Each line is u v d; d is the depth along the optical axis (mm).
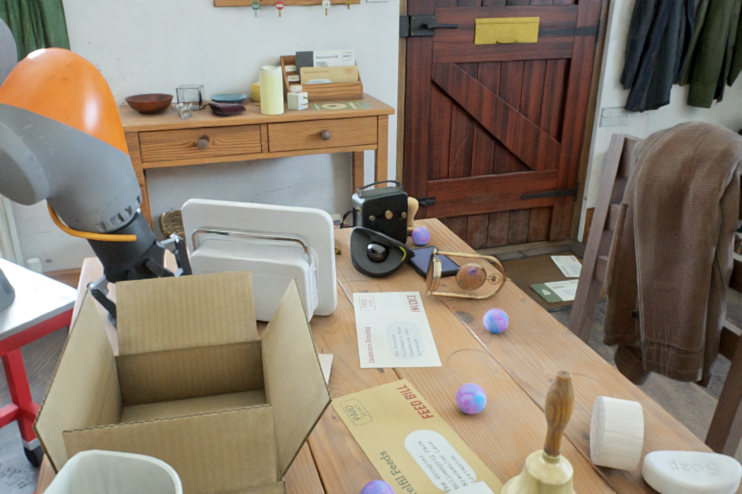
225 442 539
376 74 2593
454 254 1018
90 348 678
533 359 890
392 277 1131
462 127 2849
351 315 1006
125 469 443
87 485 443
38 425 510
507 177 2984
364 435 744
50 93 678
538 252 3102
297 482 678
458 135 2858
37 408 1670
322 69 2380
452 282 1112
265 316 971
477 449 723
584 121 2995
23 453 1817
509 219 3102
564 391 576
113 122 735
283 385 658
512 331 960
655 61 2895
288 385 646
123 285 784
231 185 2586
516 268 2921
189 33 2335
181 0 2288
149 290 787
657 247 1077
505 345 924
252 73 2451
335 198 2738
